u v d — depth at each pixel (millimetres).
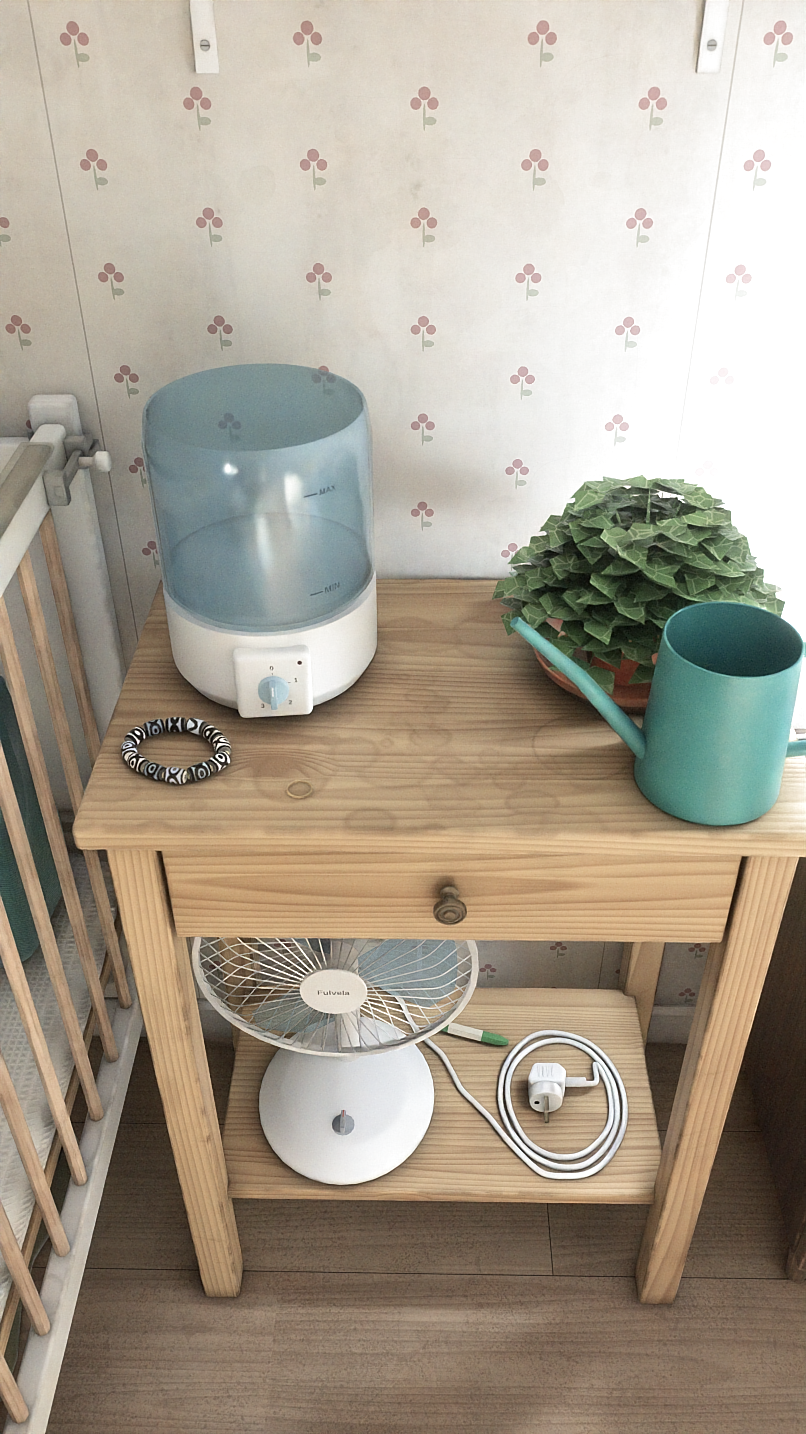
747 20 870
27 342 1029
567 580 933
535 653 986
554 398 1052
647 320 1008
